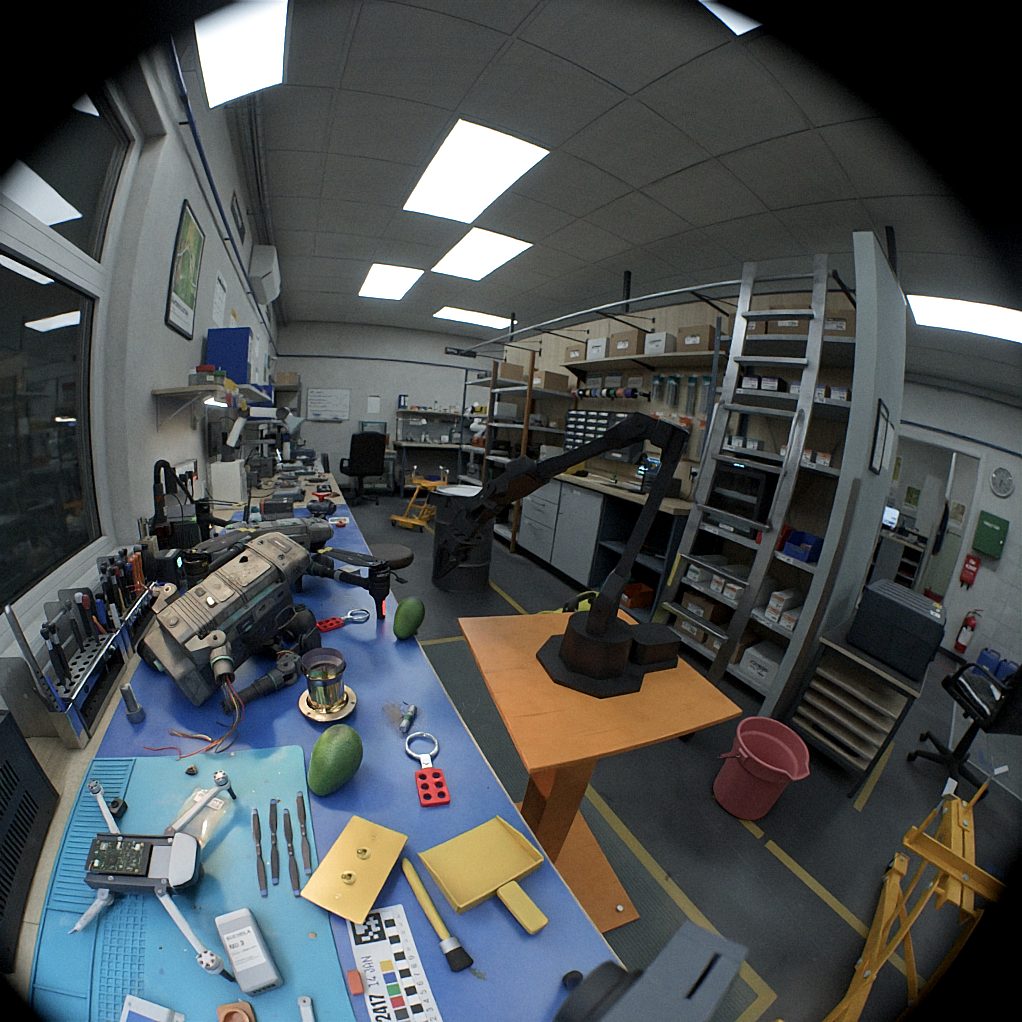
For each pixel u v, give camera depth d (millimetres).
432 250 2899
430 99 1011
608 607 628
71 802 302
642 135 1089
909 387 2421
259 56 412
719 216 1589
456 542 712
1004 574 1657
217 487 1767
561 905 328
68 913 177
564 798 801
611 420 3160
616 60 644
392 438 6592
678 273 2606
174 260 899
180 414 1323
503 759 1478
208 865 306
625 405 3140
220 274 1546
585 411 3546
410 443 5981
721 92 634
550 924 307
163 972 178
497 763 1456
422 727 587
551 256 2826
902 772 1167
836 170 736
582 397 3511
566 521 3207
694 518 1669
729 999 540
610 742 525
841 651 1246
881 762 1271
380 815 426
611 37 525
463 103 1040
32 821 241
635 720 572
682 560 1717
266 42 365
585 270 3011
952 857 355
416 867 365
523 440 3644
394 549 2340
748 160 991
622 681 658
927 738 1293
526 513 3777
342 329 5544
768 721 1277
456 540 711
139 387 889
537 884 354
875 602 1153
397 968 252
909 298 1305
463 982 246
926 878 610
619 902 889
